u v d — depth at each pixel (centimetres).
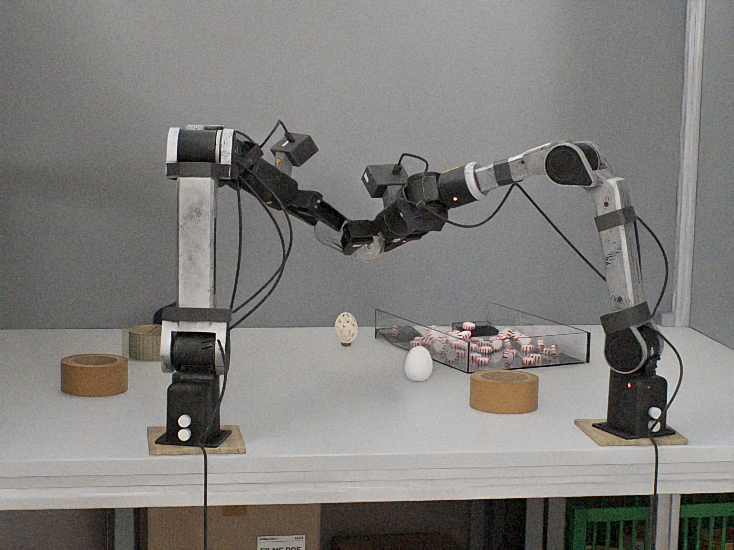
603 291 329.3
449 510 388.9
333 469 226.2
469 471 230.4
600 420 245.4
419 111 317.8
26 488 222.0
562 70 320.9
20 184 308.1
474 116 319.6
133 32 307.0
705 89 320.8
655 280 330.6
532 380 253.8
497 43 318.1
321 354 294.6
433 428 241.9
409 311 323.6
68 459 220.3
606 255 236.2
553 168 236.4
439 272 323.4
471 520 389.4
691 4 319.9
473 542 390.4
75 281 312.5
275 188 257.0
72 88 306.8
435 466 228.4
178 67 309.3
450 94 318.2
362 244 264.5
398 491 229.2
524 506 386.1
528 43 319.0
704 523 397.3
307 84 313.6
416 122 318.0
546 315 328.2
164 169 311.8
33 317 312.3
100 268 312.8
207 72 310.3
